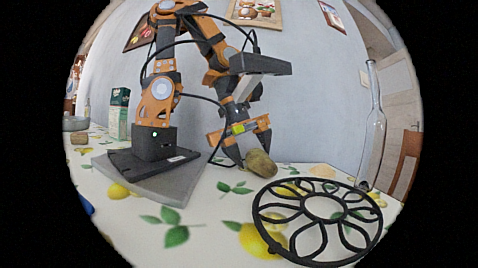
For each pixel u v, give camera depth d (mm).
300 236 70
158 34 141
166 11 129
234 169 248
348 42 368
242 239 72
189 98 381
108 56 382
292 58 375
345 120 377
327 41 371
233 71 146
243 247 63
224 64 234
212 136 219
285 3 369
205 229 79
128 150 159
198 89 381
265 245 65
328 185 172
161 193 98
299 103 378
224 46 217
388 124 745
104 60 383
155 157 156
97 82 386
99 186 55
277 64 170
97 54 383
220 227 85
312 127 379
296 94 378
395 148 563
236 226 90
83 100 393
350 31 365
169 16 144
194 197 128
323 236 54
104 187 61
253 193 159
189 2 150
